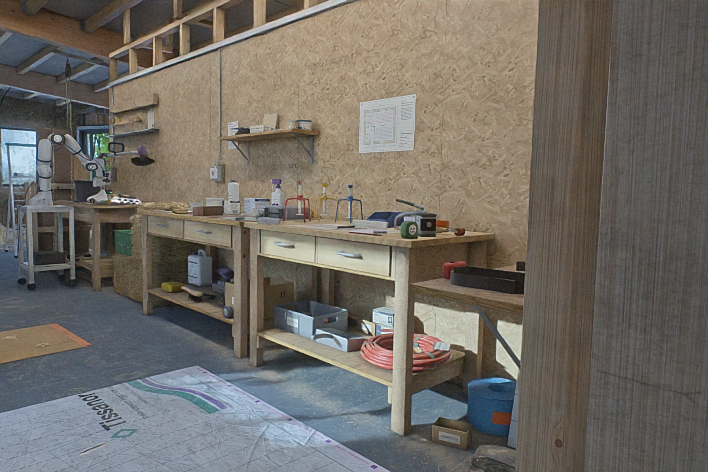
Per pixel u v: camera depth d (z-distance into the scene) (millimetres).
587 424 711
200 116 4392
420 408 2323
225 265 4205
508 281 979
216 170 4115
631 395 667
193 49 6643
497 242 2408
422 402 2389
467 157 2504
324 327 2723
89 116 11391
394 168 2845
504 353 2408
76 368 2733
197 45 6563
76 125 11398
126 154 5615
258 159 3794
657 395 645
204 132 4355
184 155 4636
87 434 2016
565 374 781
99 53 6235
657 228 636
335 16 3131
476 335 2406
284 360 2930
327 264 2345
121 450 1900
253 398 2393
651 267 643
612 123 670
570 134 759
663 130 627
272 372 2736
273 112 3549
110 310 4003
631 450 670
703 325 605
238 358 2947
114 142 5441
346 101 3096
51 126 11188
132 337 3309
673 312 628
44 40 5866
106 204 4834
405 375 2036
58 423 2100
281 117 3569
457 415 2258
